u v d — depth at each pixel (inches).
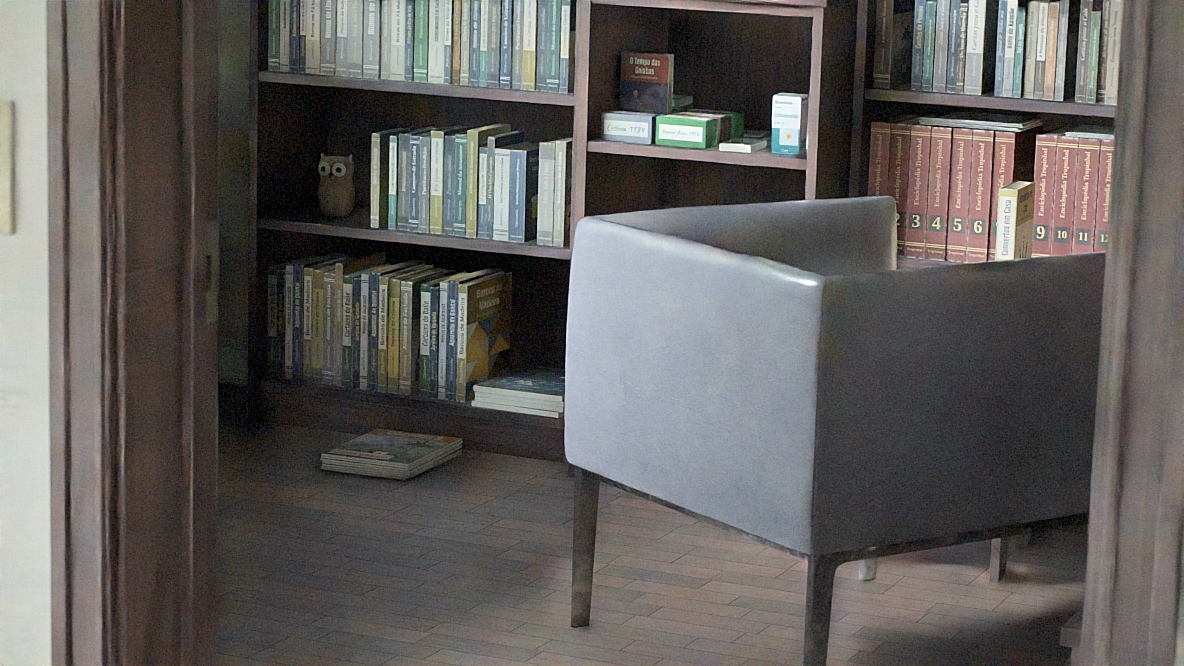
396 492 230.50
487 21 239.63
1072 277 178.43
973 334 174.36
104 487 96.34
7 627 99.72
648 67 233.49
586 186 232.41
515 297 254.90
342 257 257.40
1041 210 221.68
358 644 189.51
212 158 99.48
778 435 171.64
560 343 253.72
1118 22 216.74
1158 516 80.80
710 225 192.08
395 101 256.87
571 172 239.78
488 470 238.81
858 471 171.11
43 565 98.62
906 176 225.98
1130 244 79.85
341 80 244.97
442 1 241.12
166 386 98.32
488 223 242.54
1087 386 180.53
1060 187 220.70
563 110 249.91
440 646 189.58
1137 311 80.27
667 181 246.77
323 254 262.10
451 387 246.86
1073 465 181.11
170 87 96.59
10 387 97.99
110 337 95.46
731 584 206.45
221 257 268.59
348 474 236.05
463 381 246.11
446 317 245.92
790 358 170.19
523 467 240.22
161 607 99.53
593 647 190.32
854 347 169.34
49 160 94.97
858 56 224.62
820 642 172.85
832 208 199.38
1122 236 80.14
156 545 98.81
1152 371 80.37
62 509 97.06
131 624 97.89
